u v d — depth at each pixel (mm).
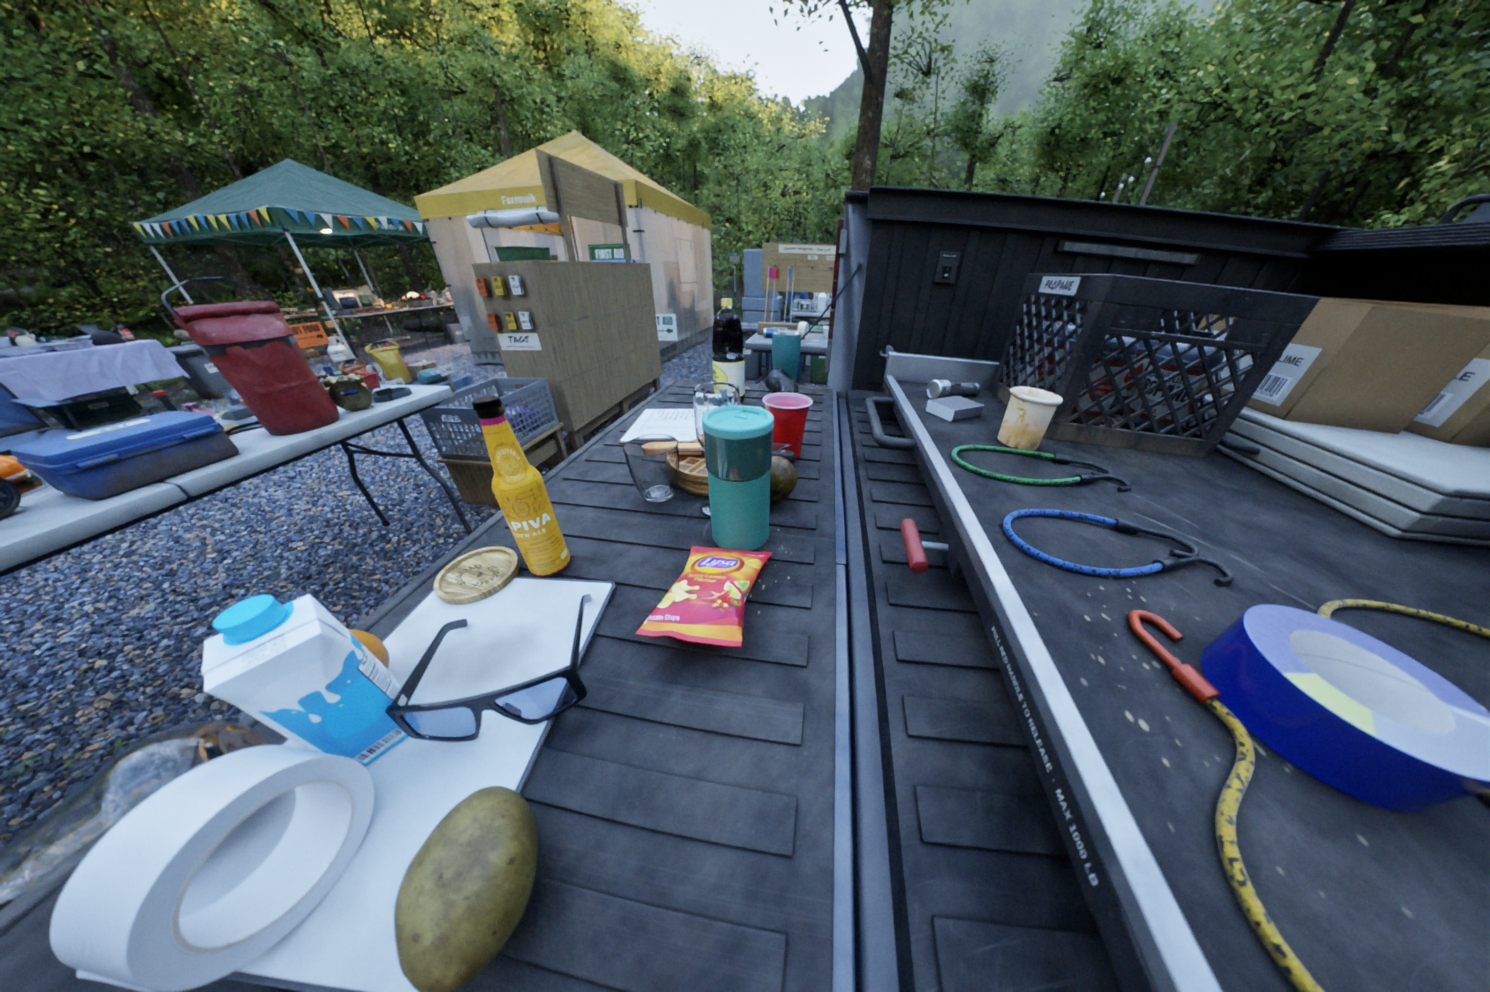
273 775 180
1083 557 378
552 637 381
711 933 206
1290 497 509
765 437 430
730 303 914
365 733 253
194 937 157
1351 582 347
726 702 336
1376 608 312
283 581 1502
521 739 293
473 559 471
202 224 4164
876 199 917
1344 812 180
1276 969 134
